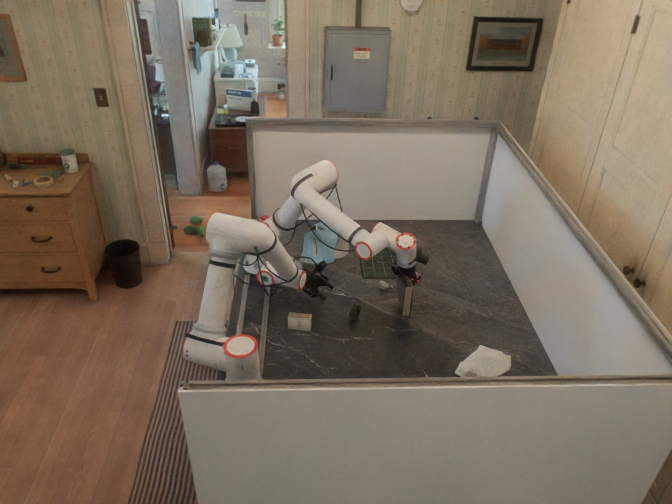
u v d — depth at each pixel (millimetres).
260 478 1506
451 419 1412
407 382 1366
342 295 2590
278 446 1437
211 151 4997
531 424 1438
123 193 3716
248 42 6933
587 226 2389
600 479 1585
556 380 1388
